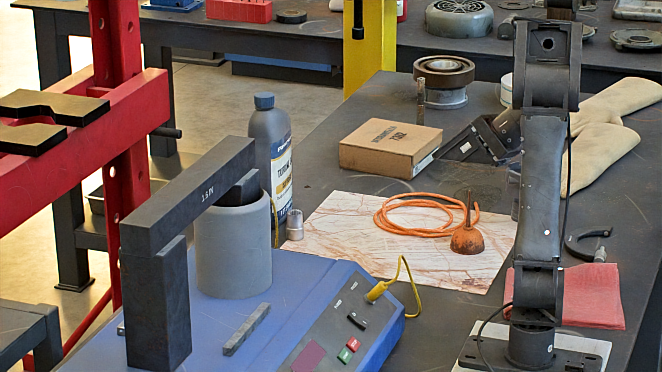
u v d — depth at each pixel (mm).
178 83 5652
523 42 1727
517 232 1735
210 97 5482
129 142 2858
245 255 1727
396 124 2525
